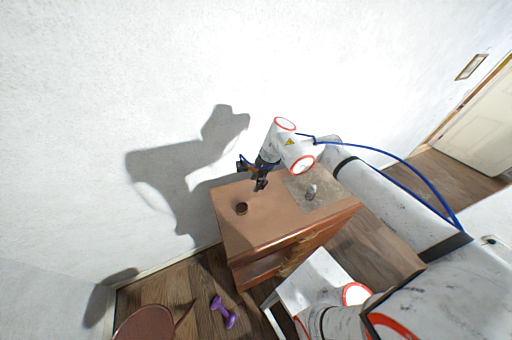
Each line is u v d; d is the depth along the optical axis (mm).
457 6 1003
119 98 554
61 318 903
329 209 869
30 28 390
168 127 693
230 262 653
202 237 1490
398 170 2820
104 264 1106
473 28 1241
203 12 507
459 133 3064
